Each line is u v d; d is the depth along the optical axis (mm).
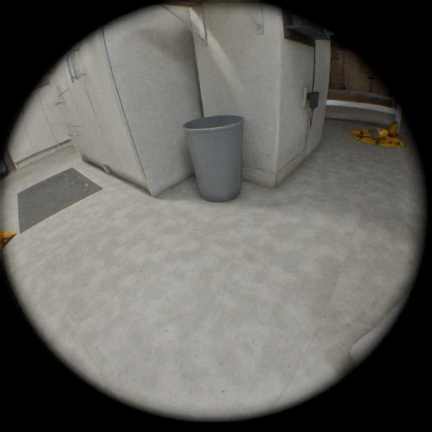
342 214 662
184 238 662
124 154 850
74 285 541
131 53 623
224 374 332
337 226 618
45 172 1583
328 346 342
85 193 1056
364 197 727
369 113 2068
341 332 359
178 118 886
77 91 869
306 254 544
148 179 876
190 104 908
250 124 773
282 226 653
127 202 918
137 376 338
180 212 795
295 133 853
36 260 646
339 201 726
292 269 510
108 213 857
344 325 369
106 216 838
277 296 453
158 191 941
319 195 776
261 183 885
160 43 685
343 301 414
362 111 2172
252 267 532
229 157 695
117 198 965
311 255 538
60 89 1063
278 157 789
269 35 538
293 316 408
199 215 762
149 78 713
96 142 1045
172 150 923
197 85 898
